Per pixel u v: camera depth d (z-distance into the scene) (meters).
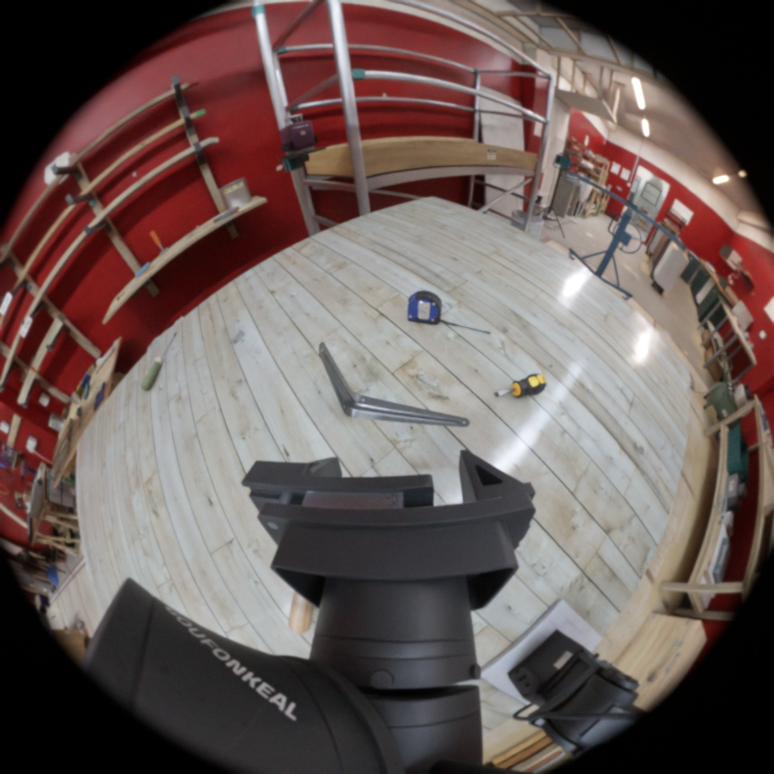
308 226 0.852
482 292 0.466
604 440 0.287
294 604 0.199
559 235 2.407
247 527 0.273
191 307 1.224
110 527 0.235
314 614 0.210
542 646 0.136
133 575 0.190
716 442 0.726
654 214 3.443
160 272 0.899
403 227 0.647
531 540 0.239
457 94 0.870
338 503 0.083
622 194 2.728
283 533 0.072
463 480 0.131
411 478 0.089
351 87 0.340
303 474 0.097
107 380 0.668
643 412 0.295
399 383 0.372
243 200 0.850
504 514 0.066
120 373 0.940
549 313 0.429
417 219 0.679
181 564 0.229
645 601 0.430
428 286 0.483
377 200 1.536
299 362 0.408
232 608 0.203
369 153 0.644
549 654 0.115
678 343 1.373
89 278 0.501
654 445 0.258
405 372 0.381
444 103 0.879
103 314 0.705
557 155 1.414
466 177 1.740
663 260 1.551
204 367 0.430
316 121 0.783
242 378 0.404
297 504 0.093
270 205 1.110
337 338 0.427
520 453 0.301
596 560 0.197
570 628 0.143
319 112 0.734
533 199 1.366
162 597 0.184
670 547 0.553
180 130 0.364
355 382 0.379
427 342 0.407
